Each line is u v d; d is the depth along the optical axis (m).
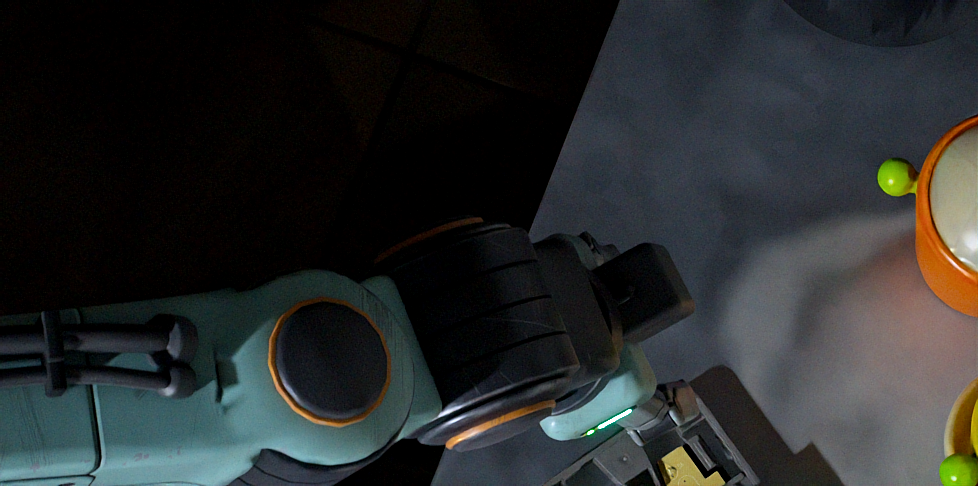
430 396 0.702
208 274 2.020
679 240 1.135
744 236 1.137
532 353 0.709
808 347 1.126
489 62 2.080
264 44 2.071
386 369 0.679
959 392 1.126
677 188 1.141
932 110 1.159
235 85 2.061
